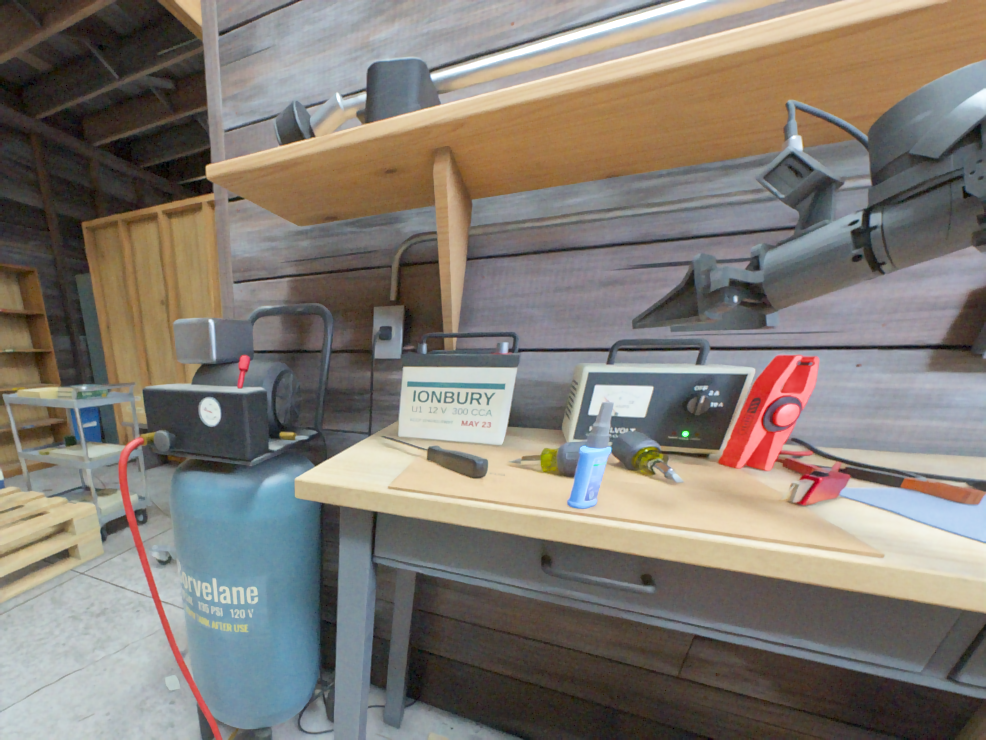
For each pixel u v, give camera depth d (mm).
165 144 4490
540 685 1124
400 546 599
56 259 4159
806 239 355
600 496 480
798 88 475
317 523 978
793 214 664
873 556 345
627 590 448
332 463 645
